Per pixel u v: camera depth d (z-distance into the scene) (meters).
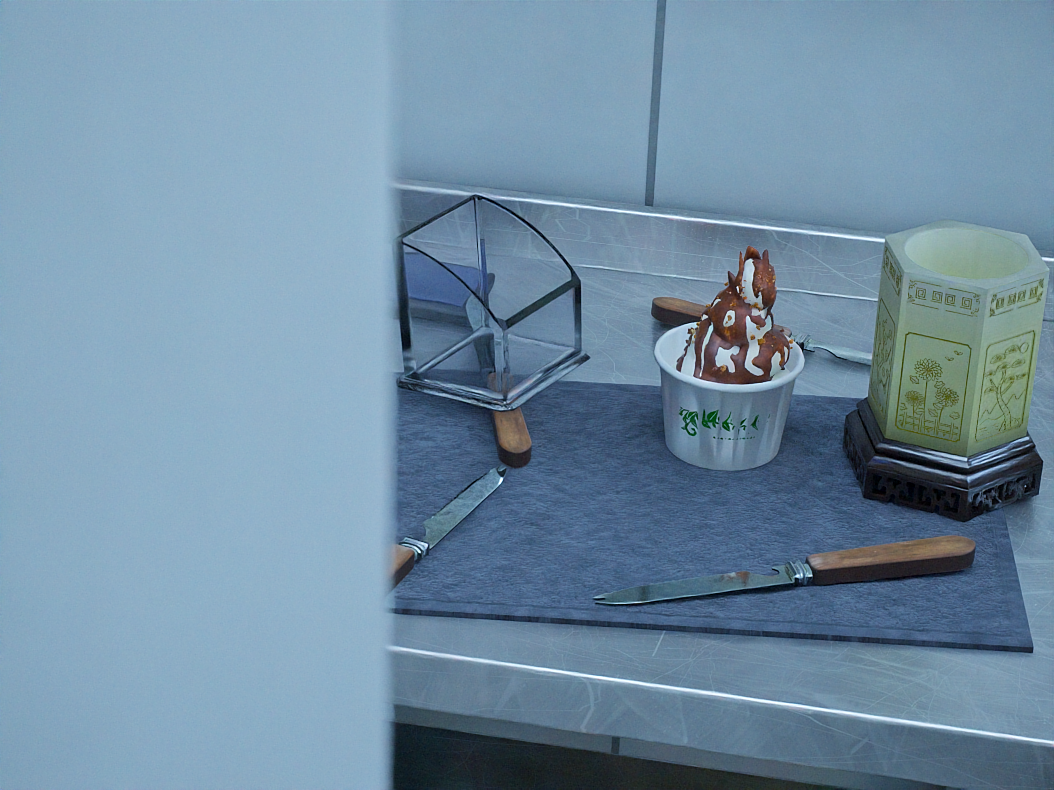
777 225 1.860
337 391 0.213
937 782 1.405
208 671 0.185
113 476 0.158
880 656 1.448
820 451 1.653
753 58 1.827
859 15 1.797
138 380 0.161
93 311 0.151
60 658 0.153
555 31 1.849
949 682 1.427
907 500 1.588
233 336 0.181
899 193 1.851
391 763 2.175
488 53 1.867
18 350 0.139
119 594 0.162
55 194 0.142
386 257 0.225
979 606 1.491
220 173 0.173
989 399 1.560
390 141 0.221
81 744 0.159
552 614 1.468
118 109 0.151
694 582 1.494
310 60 0.192
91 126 0.146
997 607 1.491
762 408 1.601
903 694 1.415
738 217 1.870
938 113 1.817
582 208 1.881
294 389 0.199
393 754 2.170
